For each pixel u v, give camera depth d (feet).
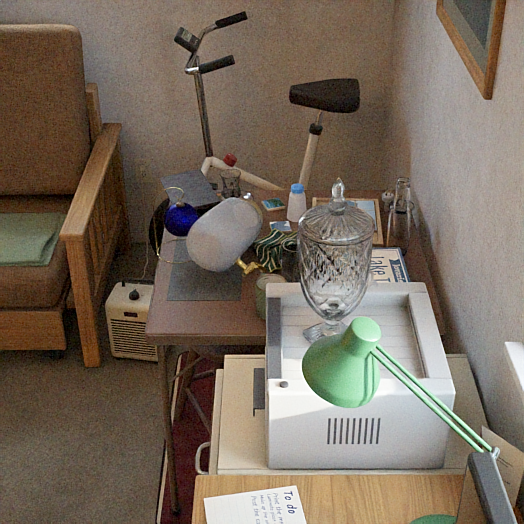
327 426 5.375
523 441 5.295
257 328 6.968
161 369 7.213
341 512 5.202
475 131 6.485
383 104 11.321
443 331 6.921
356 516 5.176
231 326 6.992
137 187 12.019
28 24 10.165
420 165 8.815
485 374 6.214
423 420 5.345
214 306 7.227
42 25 9.991
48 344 9.846
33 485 8.594
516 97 5.416
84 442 9.094
